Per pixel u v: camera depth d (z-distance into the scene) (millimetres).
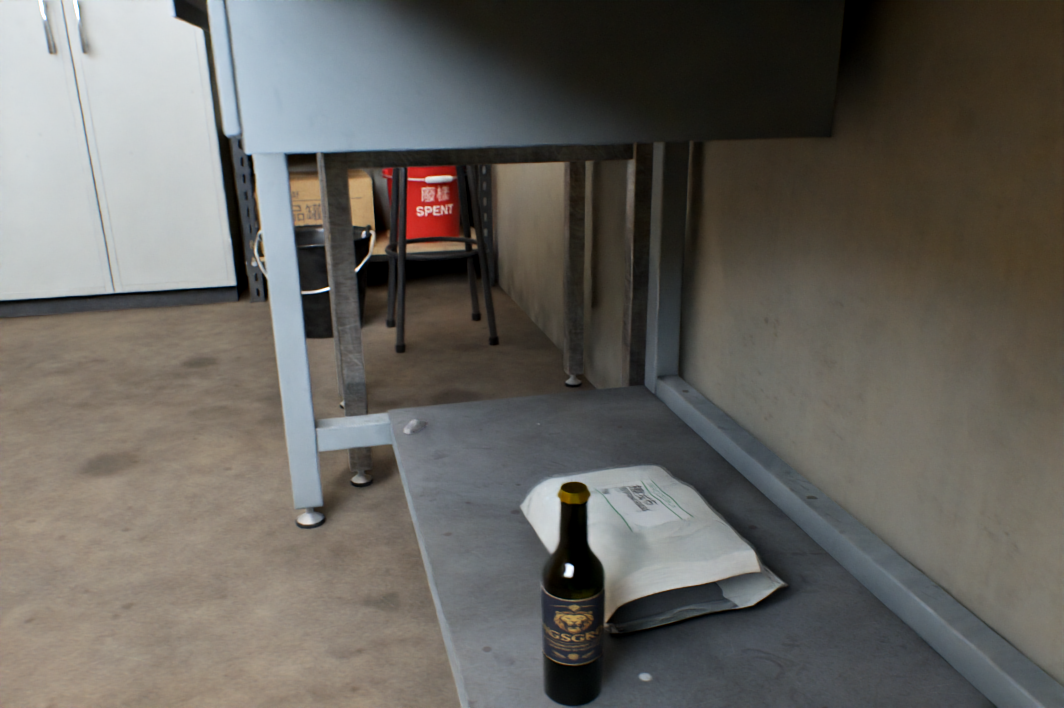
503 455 1272
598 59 844
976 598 880
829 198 1059
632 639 865
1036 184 757
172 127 2554
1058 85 725
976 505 867
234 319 2616
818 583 955
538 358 2250
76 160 2522
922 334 920
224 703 1046
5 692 1068
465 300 2804
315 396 2005
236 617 1208
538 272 2459
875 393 1009
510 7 808
